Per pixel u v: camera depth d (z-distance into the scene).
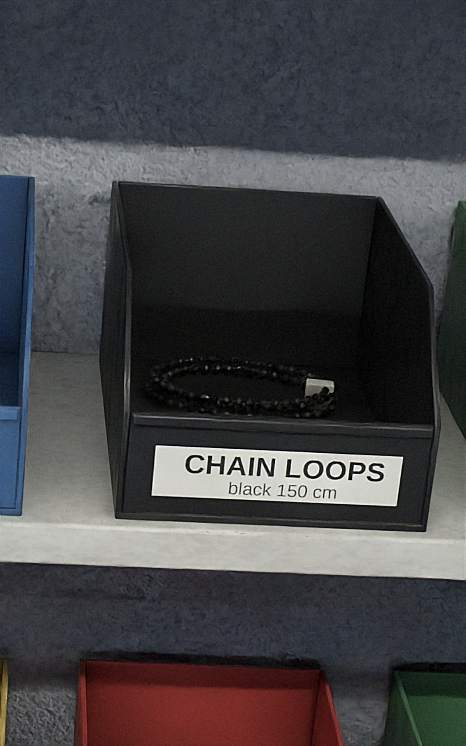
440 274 1.069
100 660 1.128
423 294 0.915
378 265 1.022
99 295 1.060
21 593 1.124
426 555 0.895
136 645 1.142
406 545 0.892
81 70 1.014
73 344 1.070
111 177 1.036
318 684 1.141
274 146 1.036
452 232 1.061
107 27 1.006
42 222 1.043
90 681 1.132
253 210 1.032
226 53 1.016
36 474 0.923
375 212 1.037
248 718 1.147
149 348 1.057
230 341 1.058
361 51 1.020
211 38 1.012
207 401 0.988
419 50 1.022
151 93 1.021
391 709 1.143
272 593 1.136
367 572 0.896
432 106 1.034
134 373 1.038
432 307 0.903
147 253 1.037
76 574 1.122
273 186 1.044
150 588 1.129
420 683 1.147
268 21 1.011
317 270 1.046
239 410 1.004
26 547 0.879
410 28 1.017
